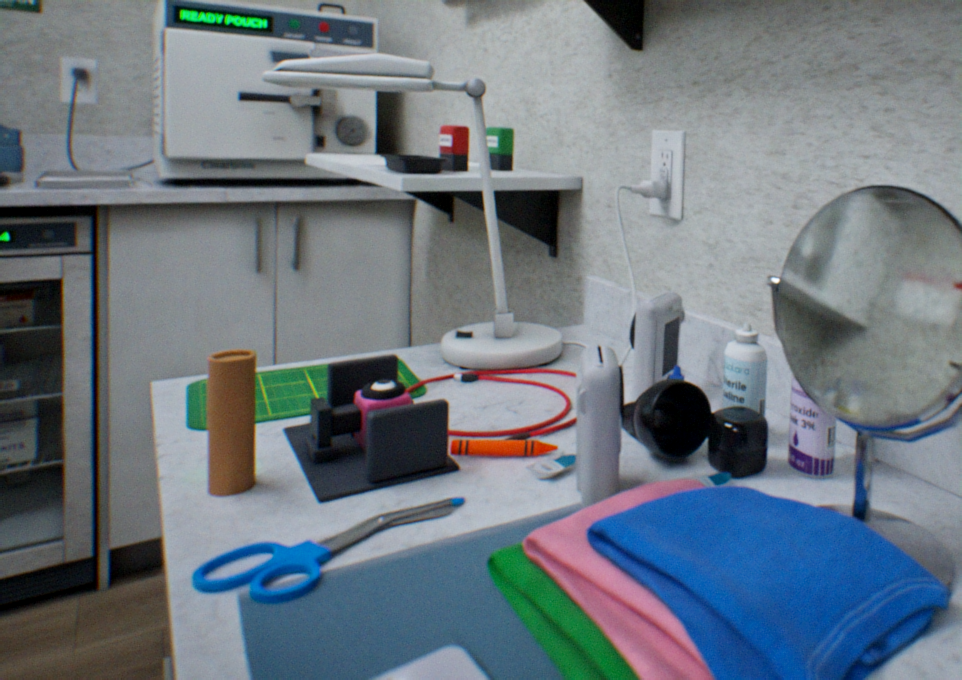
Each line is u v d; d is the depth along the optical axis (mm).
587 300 1234
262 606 488
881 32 778
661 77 1098
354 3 2480
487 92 1627
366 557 551
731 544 532
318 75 927
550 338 1050
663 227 1094
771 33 911
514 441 730
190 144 1717
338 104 1945
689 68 1043
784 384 865
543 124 1409
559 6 1356
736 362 777
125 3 2121
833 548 529
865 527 557
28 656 1492
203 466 684
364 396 721
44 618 1605
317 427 688
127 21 2126
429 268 1940
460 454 717
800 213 872
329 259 1929
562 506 638
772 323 910
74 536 1662
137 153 2144
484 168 1027
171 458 697
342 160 1446
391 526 595
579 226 1297
